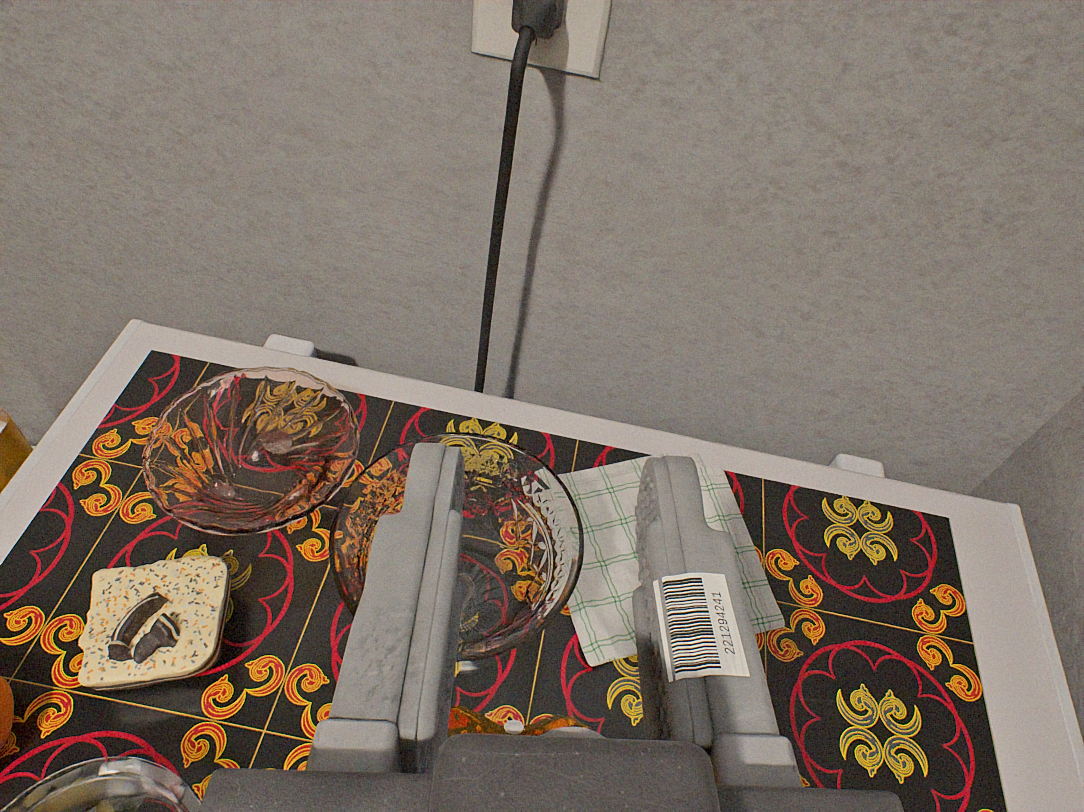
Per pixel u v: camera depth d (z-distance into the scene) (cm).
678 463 17.0
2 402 97.4
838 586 58.5
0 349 88.1
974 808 49.6
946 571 60.6
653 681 15.2
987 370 65.4
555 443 63.5
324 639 51.0
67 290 77.7
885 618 57.3
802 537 60.8
